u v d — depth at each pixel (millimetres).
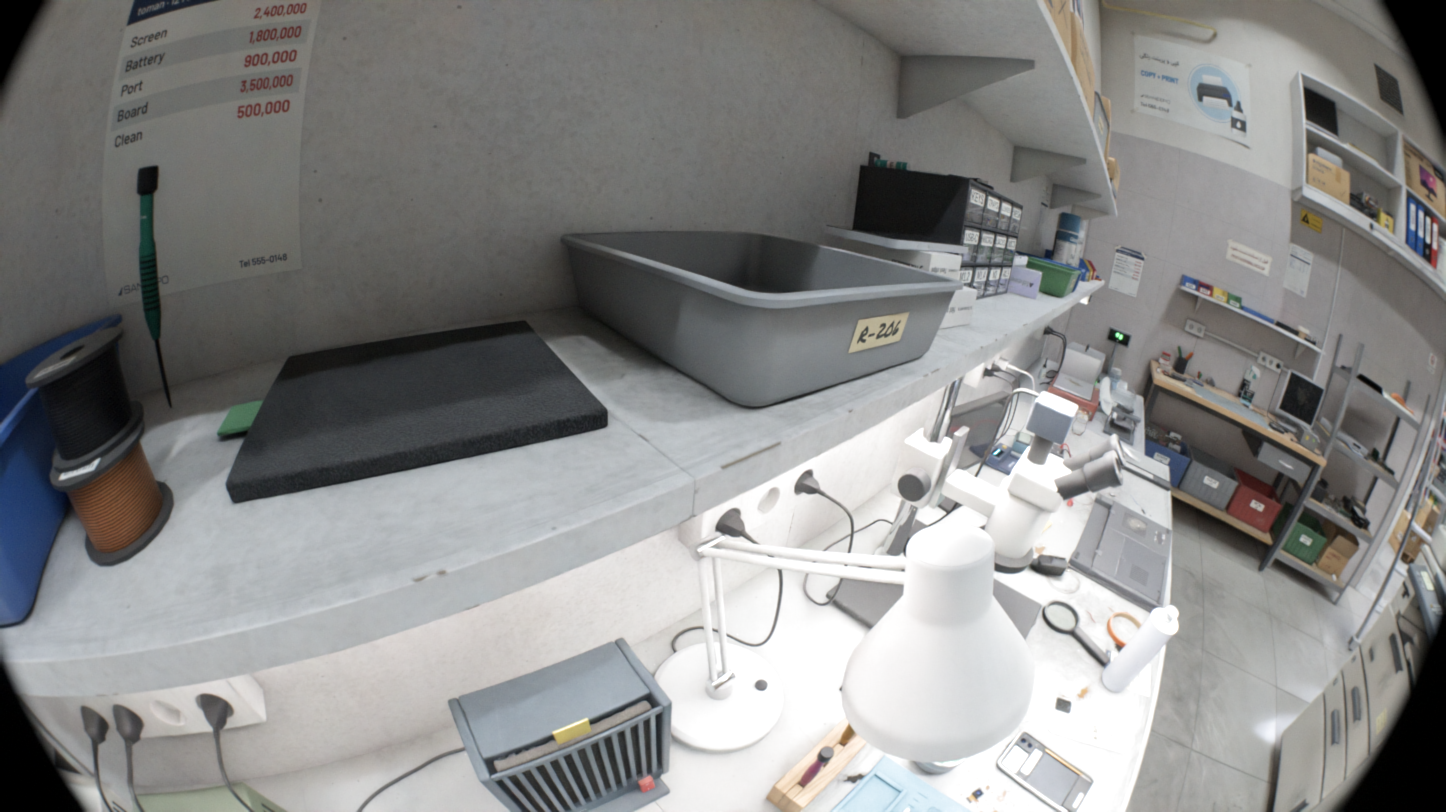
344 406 154
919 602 228
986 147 763
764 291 409
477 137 252
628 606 514
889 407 243
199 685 148
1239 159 1402
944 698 200
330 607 82
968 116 674
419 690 346
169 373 153
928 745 191
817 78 420
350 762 291
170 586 60
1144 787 596
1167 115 1727
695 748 413
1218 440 1866
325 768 268
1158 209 1987
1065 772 321
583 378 223
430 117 226
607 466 157
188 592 63
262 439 122
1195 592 1317
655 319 236
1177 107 1646
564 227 317
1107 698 407
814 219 492
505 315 311
